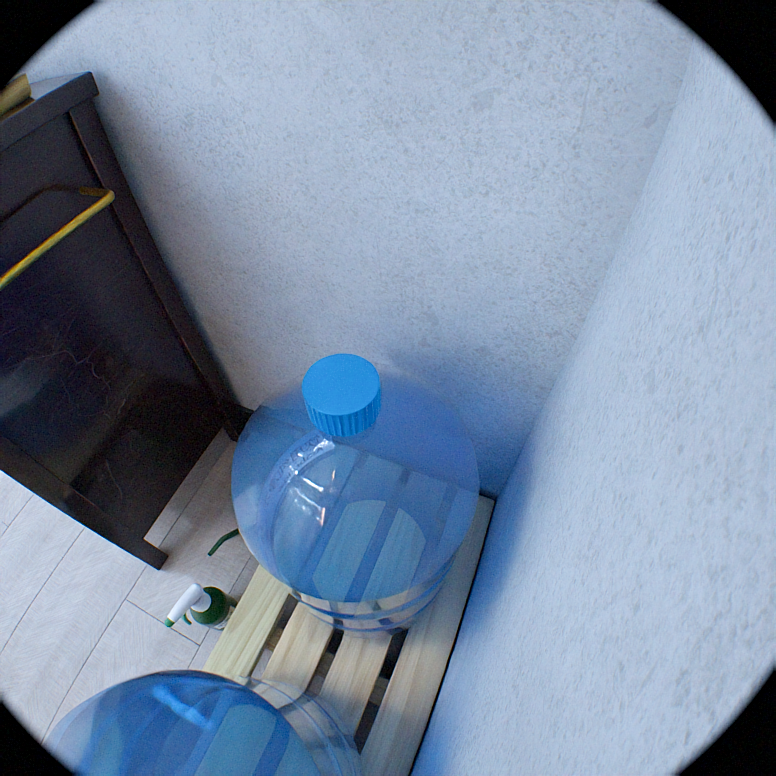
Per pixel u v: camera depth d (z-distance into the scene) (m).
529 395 0.557
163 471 0.782
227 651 0.643
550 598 0.238
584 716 0.137
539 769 0.153
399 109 0.347
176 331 0.703
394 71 0.323
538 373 0.520
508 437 0.648
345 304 0.567
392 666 0.725
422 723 0.577
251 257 0.570
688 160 0.210
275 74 0.361
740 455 0.103
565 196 0.347
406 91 0.333
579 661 0.162
